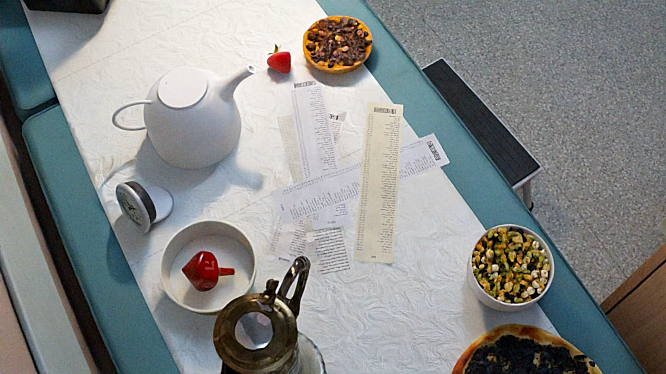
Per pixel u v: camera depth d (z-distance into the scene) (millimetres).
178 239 997
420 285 993
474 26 2109
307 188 1064
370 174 1076
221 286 988
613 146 1907
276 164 1087
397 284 994
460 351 947
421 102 1139
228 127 1050
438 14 2131
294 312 847
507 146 1643
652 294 928
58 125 1126
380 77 1162
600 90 1998
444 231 1032
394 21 2118
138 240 1028
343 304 981
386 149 1096
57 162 1093
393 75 1164
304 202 1054
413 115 1127
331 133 1110
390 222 1039
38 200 1185
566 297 981
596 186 1849
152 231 1035
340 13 1229
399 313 974
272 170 1082
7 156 1020
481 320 967
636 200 1827
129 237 1031
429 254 1015
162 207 1043
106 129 1120
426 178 1073
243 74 1019
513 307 914
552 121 1947
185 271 960
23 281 766
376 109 1132
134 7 1244
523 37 2089
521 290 920
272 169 1083
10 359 616
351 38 1163
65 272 1116
